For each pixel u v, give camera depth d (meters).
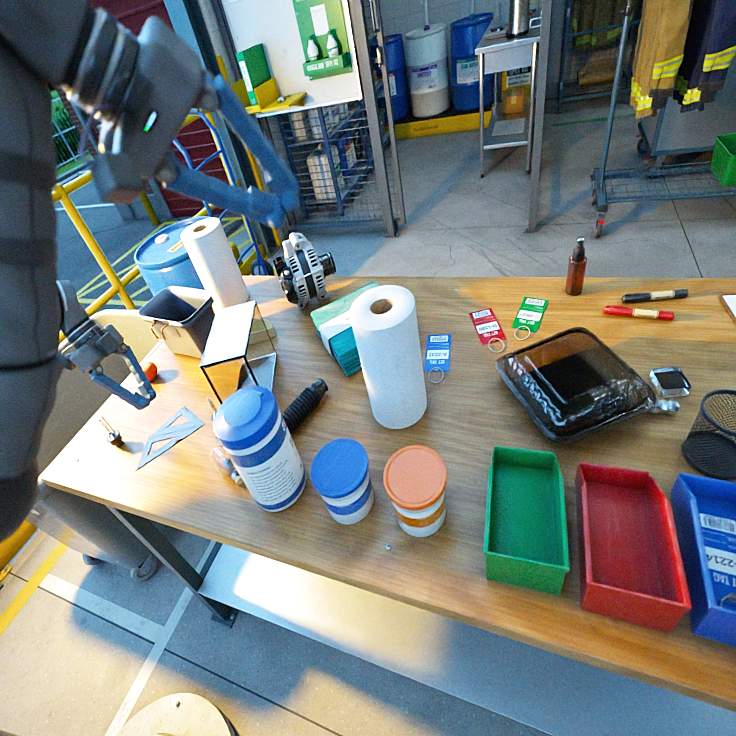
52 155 0.297
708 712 0.915
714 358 0.789
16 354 0.296
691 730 0.901
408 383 0.771
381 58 2.636
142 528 1.146
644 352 0.836
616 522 0.620
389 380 0.756
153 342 1.843
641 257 2.461
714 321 0.852
